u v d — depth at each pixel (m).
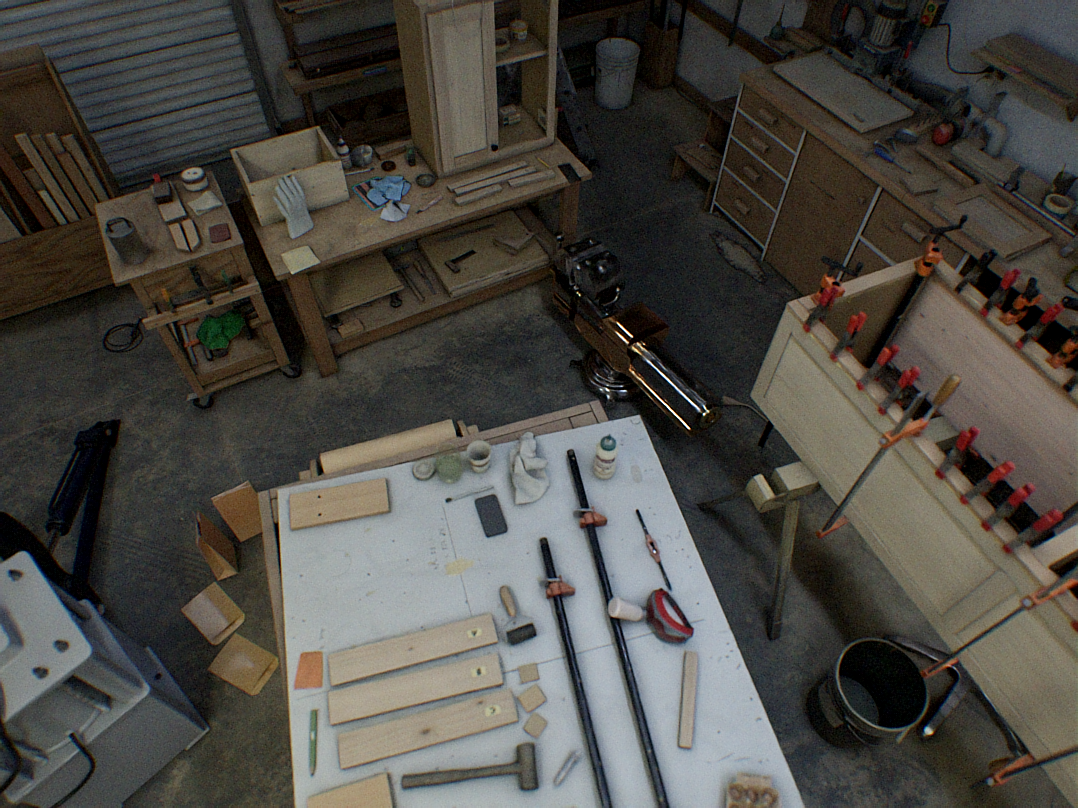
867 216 3.262
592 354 3.492
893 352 1.895
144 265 2.684
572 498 2.257
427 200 3.172
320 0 3.867
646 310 3.175
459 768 1.782
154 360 3.521
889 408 1.952
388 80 4.805
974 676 1.964
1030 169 3.178
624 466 2.332
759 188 3.837
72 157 3.127
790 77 3.440
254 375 3.309
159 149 4.314
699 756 1.810
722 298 3.864
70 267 3.496
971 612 1.896
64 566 2.858
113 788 2.257
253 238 3.461
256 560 2.896
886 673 2.476
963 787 2.437
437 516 2.208
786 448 3.283
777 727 2.550
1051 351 3.137
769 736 1.842
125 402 3.361
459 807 1.729
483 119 3.139
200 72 4.128
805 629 2.771
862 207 3.270
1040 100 3.024
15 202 3.218
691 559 2.139
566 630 1.967
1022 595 1.724
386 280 3.454
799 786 2.434
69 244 3.412
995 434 2.343
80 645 1.834
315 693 1.883
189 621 2.737
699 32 4.751
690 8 4.708
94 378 3.445
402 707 1.850
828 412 2.192
